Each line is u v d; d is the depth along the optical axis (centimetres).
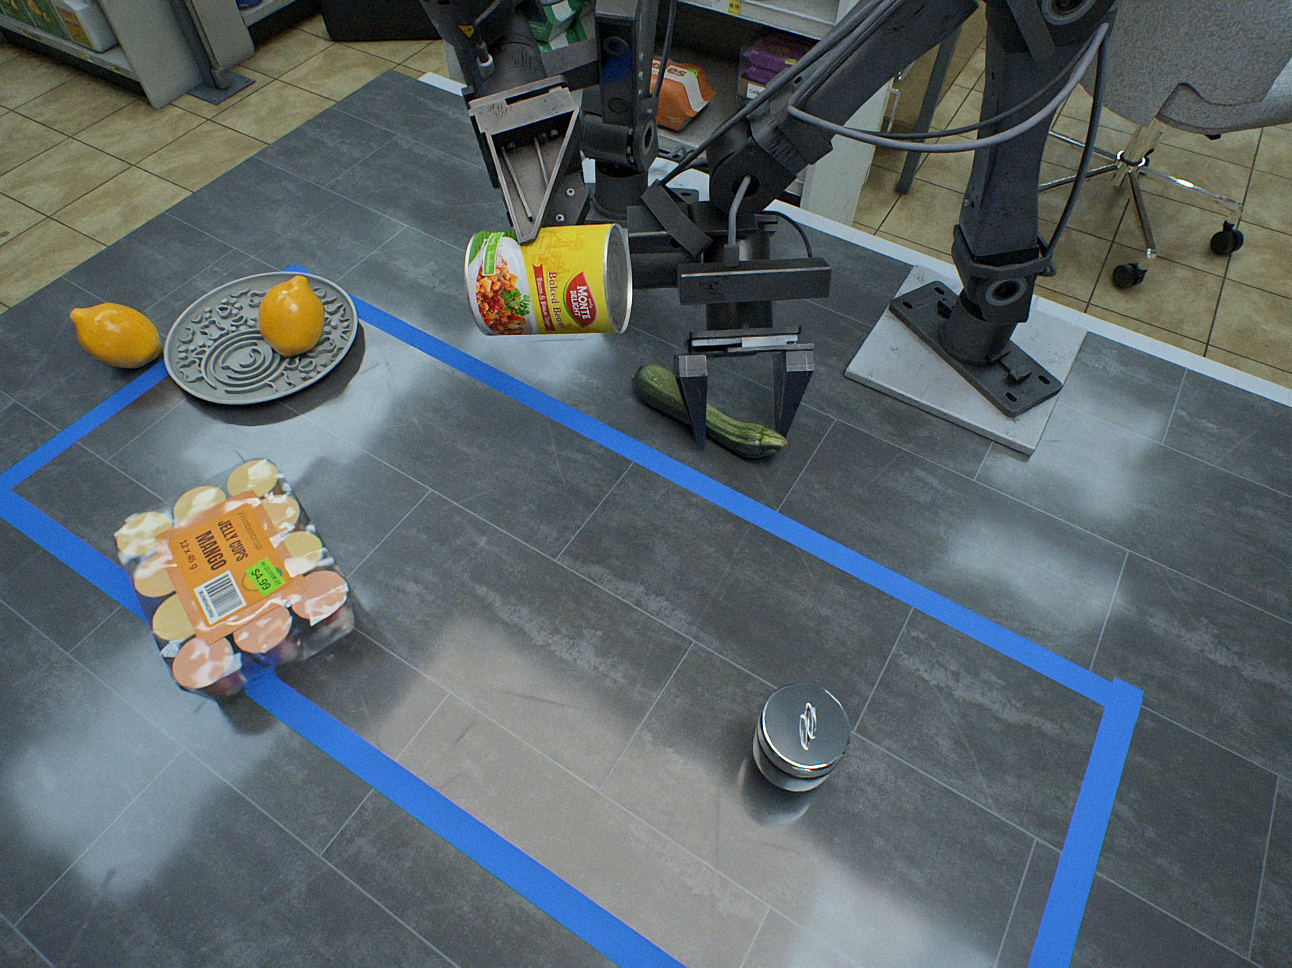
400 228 100.6
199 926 56.0
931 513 76.3
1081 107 279.1
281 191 104.9
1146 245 214.5
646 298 93.5
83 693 65.6
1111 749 63.5
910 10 55.8
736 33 193.7
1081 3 54.9
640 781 61.8
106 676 66.4
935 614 70.2
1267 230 240.3
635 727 64.3
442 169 107.9
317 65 292.2
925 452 80.6
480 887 57.5
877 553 73.7
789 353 73.2
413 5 292.7
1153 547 74.3
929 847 59.2
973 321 81.1
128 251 97.7
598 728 64.2
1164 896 57.4
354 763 62.5
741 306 73.0
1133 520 76.0
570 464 79.4
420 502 76.7
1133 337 90.7
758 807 60.8
